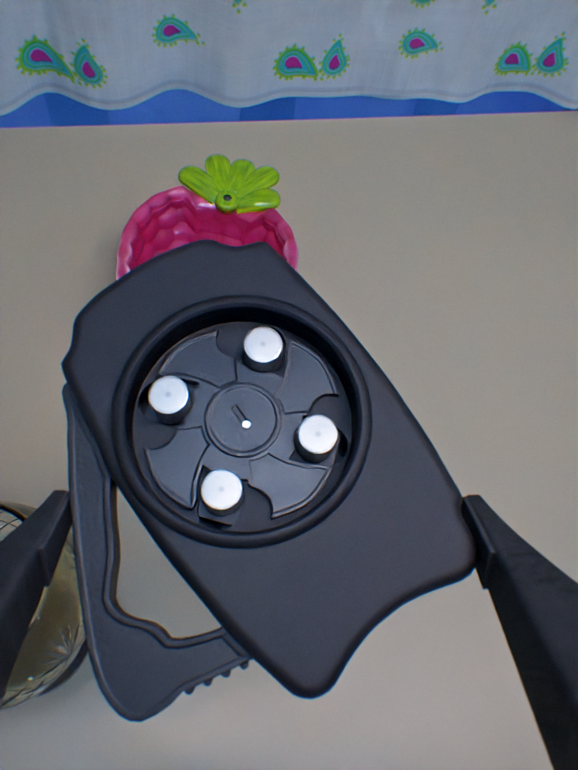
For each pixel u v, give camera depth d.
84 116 1.606
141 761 0.330
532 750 0.354
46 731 0.331
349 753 0.342
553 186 0.563
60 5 0.471
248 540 0.150
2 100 0.513
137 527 0.384
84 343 0.163
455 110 1.787
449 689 0.363
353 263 0.497
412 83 0.579
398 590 0.150
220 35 0.508
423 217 0.528
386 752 0.345
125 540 0.379
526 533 0.412
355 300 0.481
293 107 1.714
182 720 0.340
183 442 0.163
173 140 0.534
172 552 0.150
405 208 0.530
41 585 0.146
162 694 0.150
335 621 0.147
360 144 0.559
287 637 0.146
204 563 0.150
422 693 0.360
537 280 0.511
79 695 0.340
